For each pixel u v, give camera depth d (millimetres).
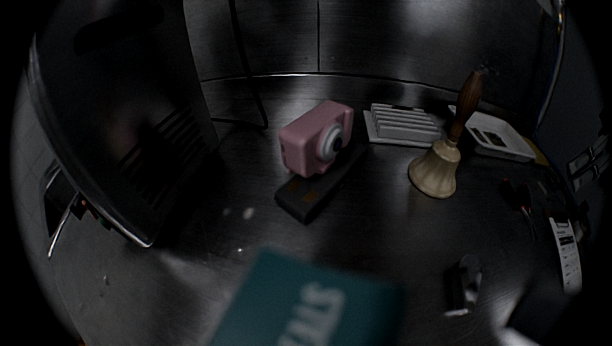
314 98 430
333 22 313
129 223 109
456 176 225
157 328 78
